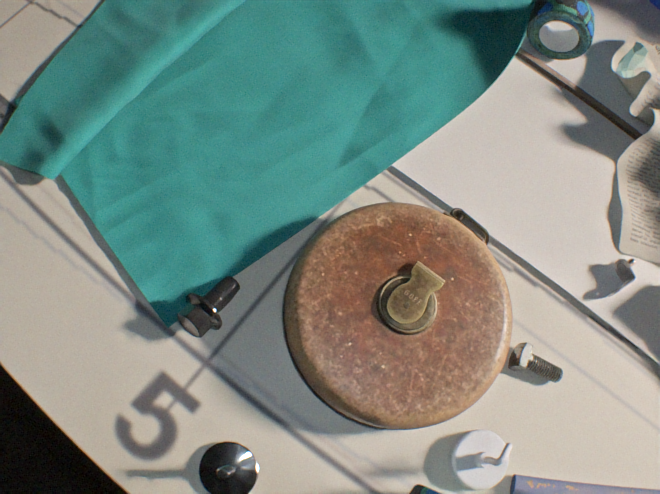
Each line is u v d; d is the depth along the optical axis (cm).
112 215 28.7
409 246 26.8
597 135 34.1
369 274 26.0
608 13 39.4
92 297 27.2
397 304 25.1
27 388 24.9
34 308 26.6
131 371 26.0
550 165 32.7
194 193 29.6
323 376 24.2
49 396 24.9
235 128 31.5
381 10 36.2
